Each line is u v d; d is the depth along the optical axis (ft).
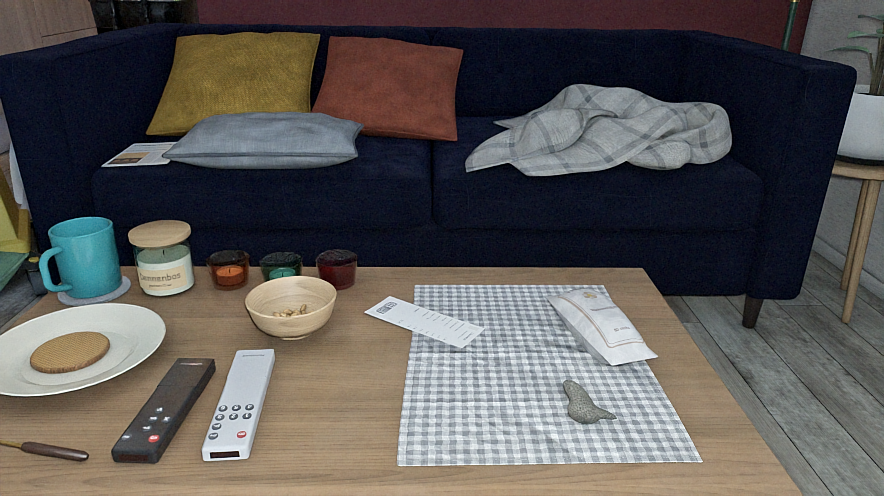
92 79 4.902
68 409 2.270
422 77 5.806
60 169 4.672
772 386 4.803
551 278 3.276
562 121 5.046
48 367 2.431
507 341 2.712
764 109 5.013
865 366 5.066
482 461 2.055
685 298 6.063
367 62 5.853
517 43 6.436
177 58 5.939
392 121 5.581
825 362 5.108
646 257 5.149
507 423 2.227
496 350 2.644
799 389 4.775
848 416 4.495
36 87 4.434
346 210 4.847
